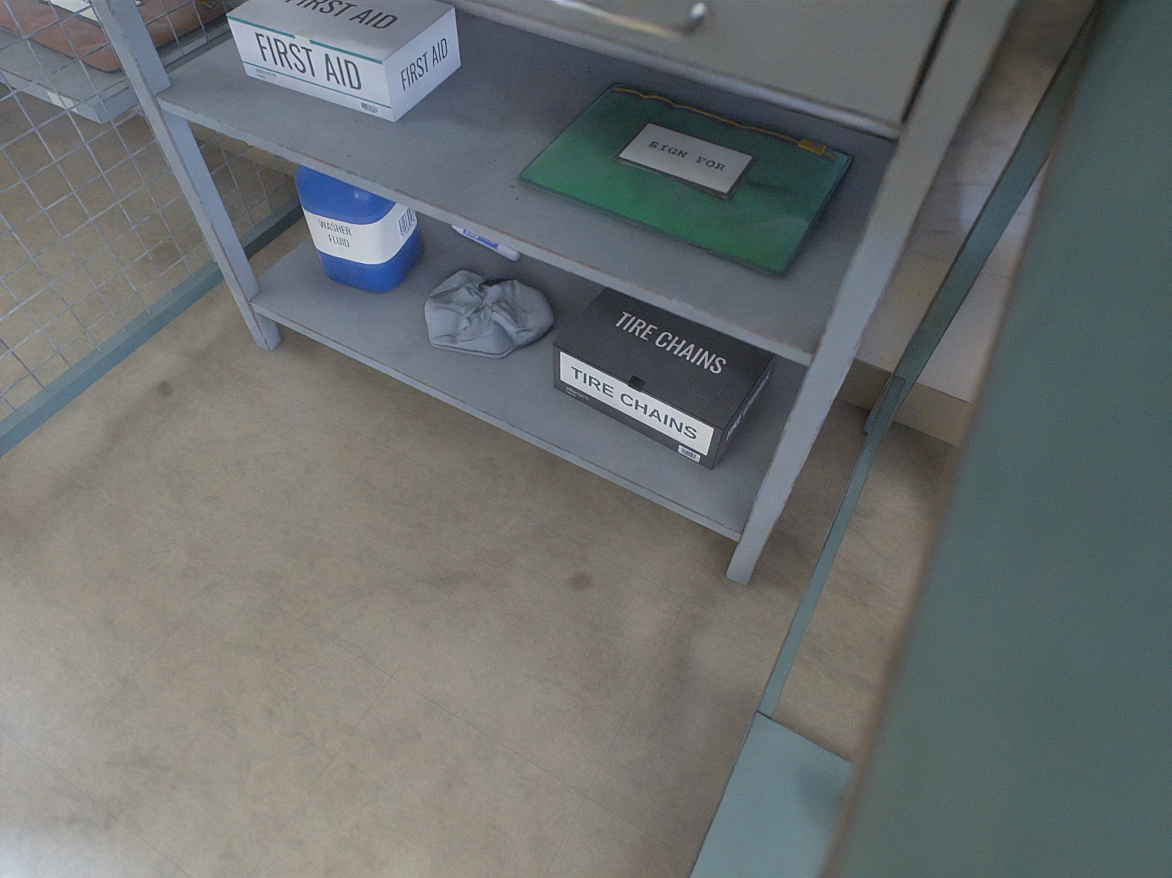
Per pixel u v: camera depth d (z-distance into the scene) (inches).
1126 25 15.80
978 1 18.03
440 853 35.48
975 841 5.49
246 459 48.43
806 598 36.81
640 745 38.56
